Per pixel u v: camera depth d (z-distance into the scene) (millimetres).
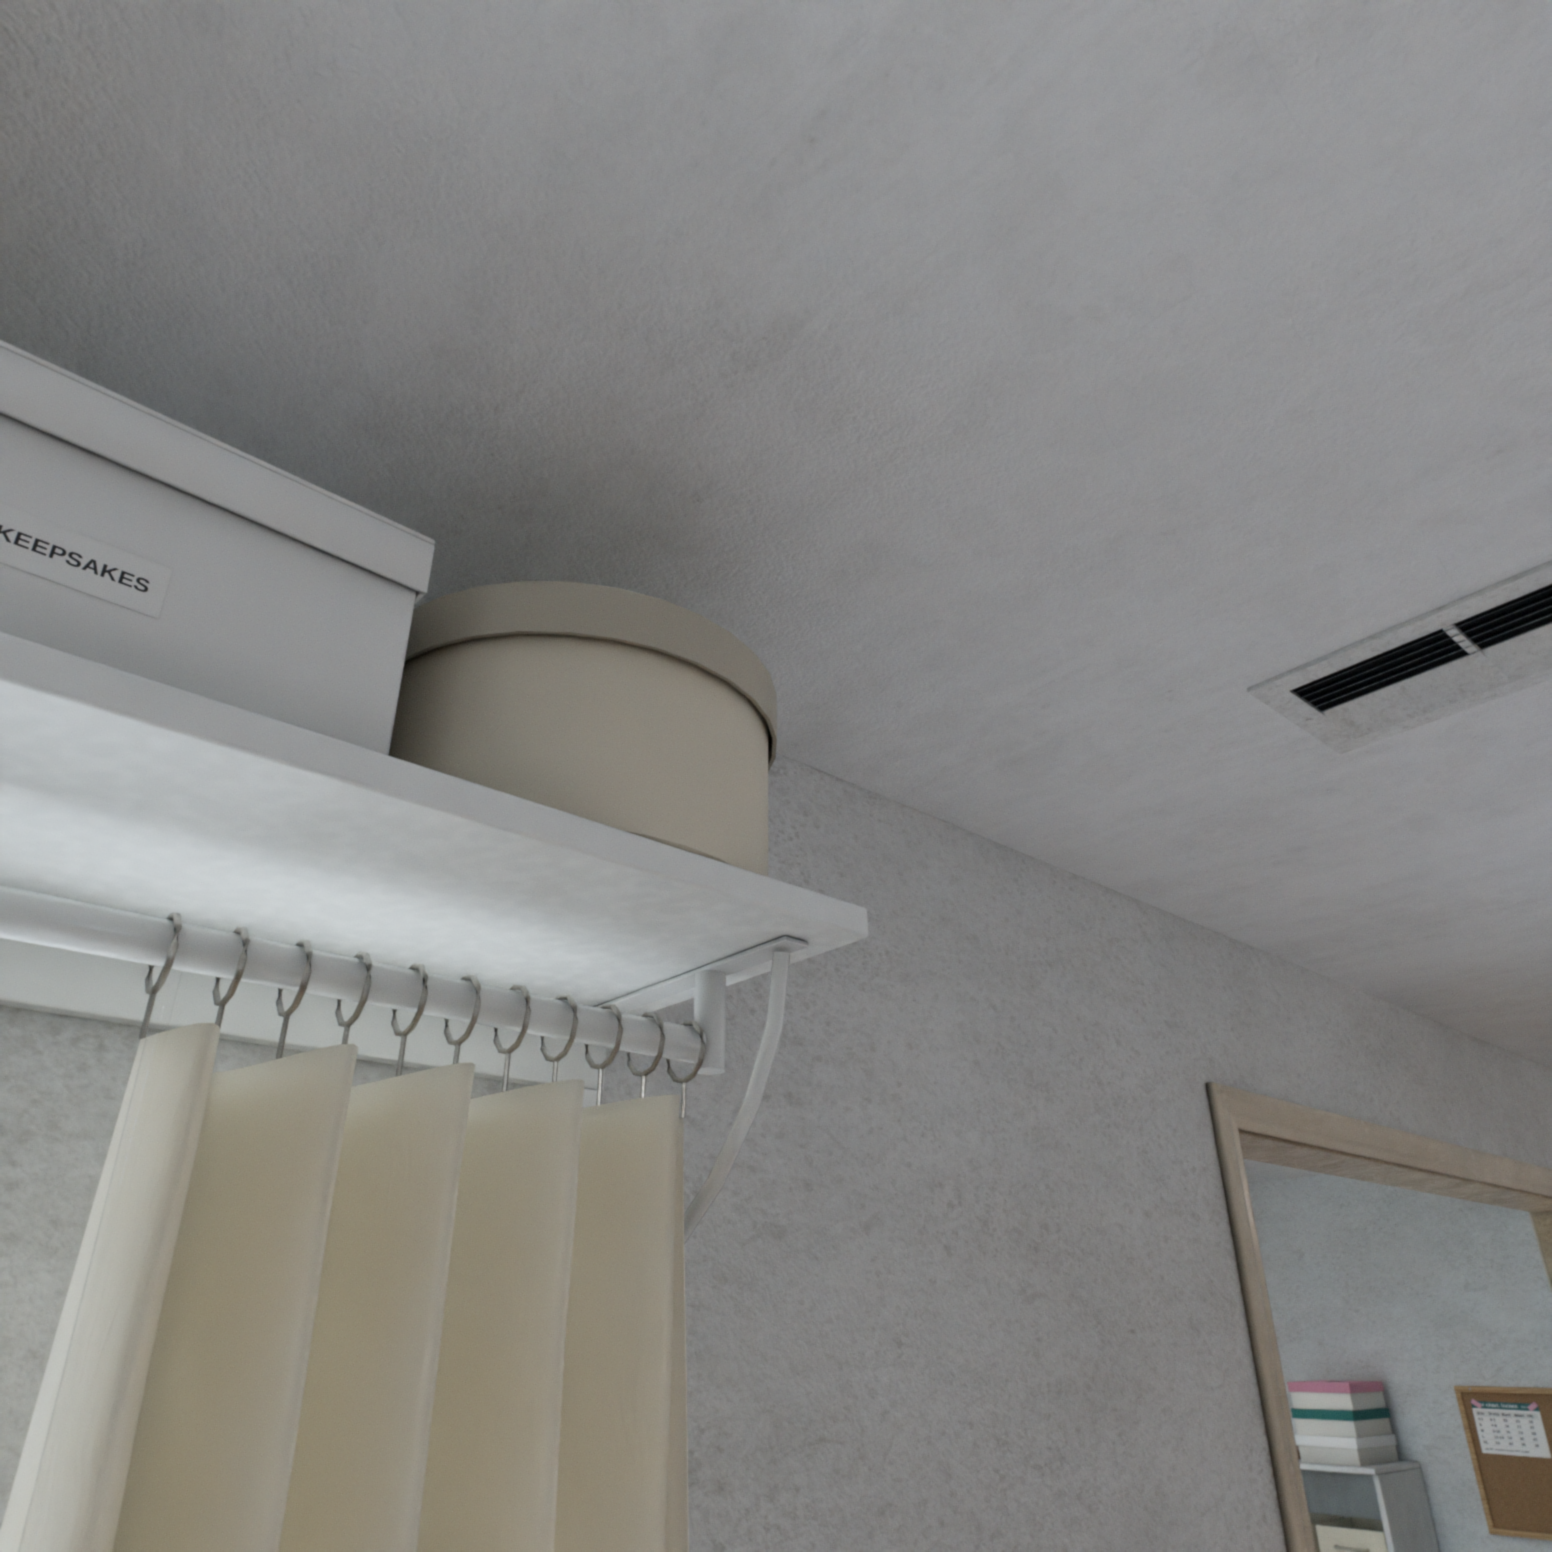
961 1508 1037
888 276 680
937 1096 1208
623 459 821
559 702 686
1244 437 802
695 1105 995
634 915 721
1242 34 555
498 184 626
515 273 678
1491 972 1964
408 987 655
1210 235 656
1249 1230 1505
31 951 686
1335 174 622
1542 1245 2547
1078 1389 1196
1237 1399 1378
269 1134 582
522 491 851
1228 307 701
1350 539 904
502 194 631
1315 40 558
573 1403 646
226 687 560
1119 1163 1385
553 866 647
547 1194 628
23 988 677
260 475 609
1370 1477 3891
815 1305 1007
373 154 610
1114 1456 1197
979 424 790
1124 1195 1369
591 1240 684
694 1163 974
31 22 549
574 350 731
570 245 661
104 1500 452
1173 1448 1266
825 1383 985
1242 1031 1711
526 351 731
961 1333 1112
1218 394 766
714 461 823
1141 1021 1531
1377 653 1045
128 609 541
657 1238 658
